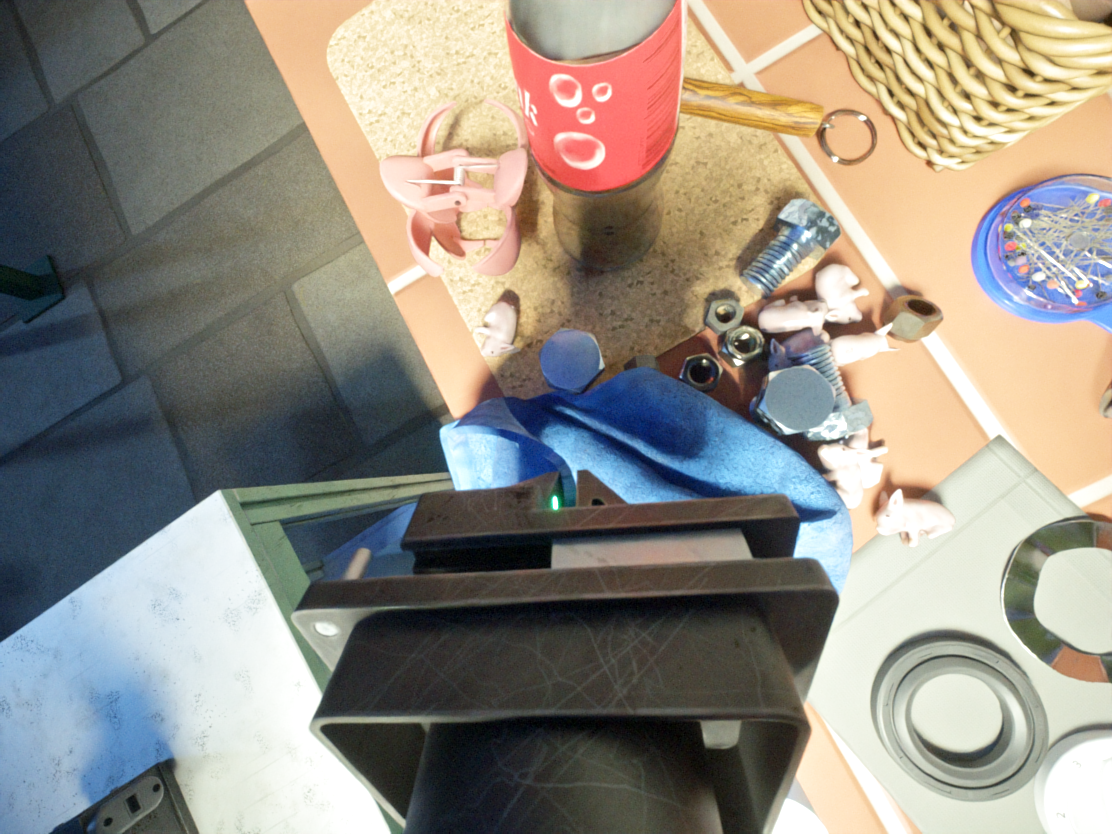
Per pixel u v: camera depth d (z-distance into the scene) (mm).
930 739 213
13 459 1349
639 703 70
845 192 241
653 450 207
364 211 284
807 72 249
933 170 235
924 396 227
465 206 266
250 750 389
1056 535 210
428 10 285
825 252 224
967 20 174
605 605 83
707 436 196
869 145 241
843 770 219
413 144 279
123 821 346
